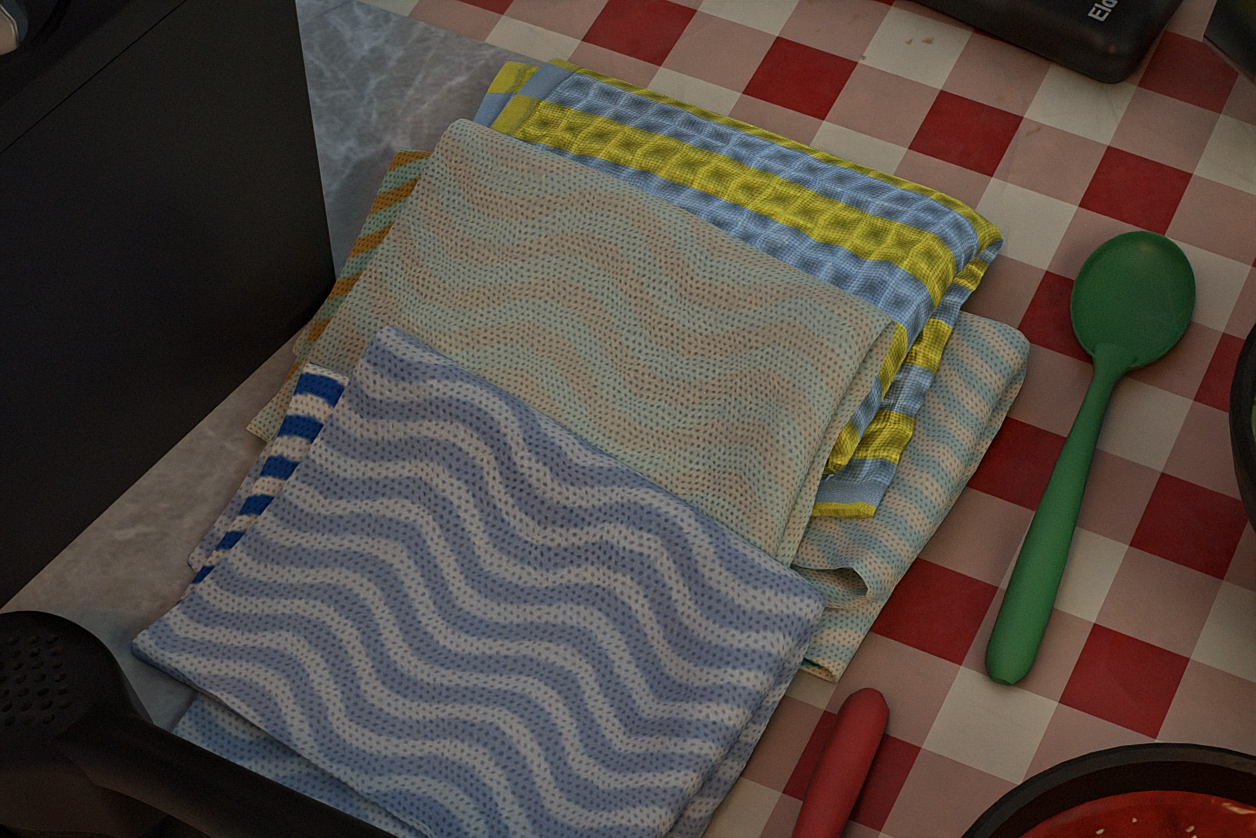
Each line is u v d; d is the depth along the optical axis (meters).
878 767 0.670
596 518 0.684
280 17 0.671
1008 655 0.680
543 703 0.667
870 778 0.669
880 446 0.707
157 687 0.686
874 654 0.689
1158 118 0.794
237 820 0.557
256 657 0.679
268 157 0.697
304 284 0.742
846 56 0.810
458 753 0.660
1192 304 0.742
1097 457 0.724
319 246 0.738
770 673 0.662
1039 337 0.747
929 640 0.692
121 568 0.707
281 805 0.555
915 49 0.812
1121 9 0.795
